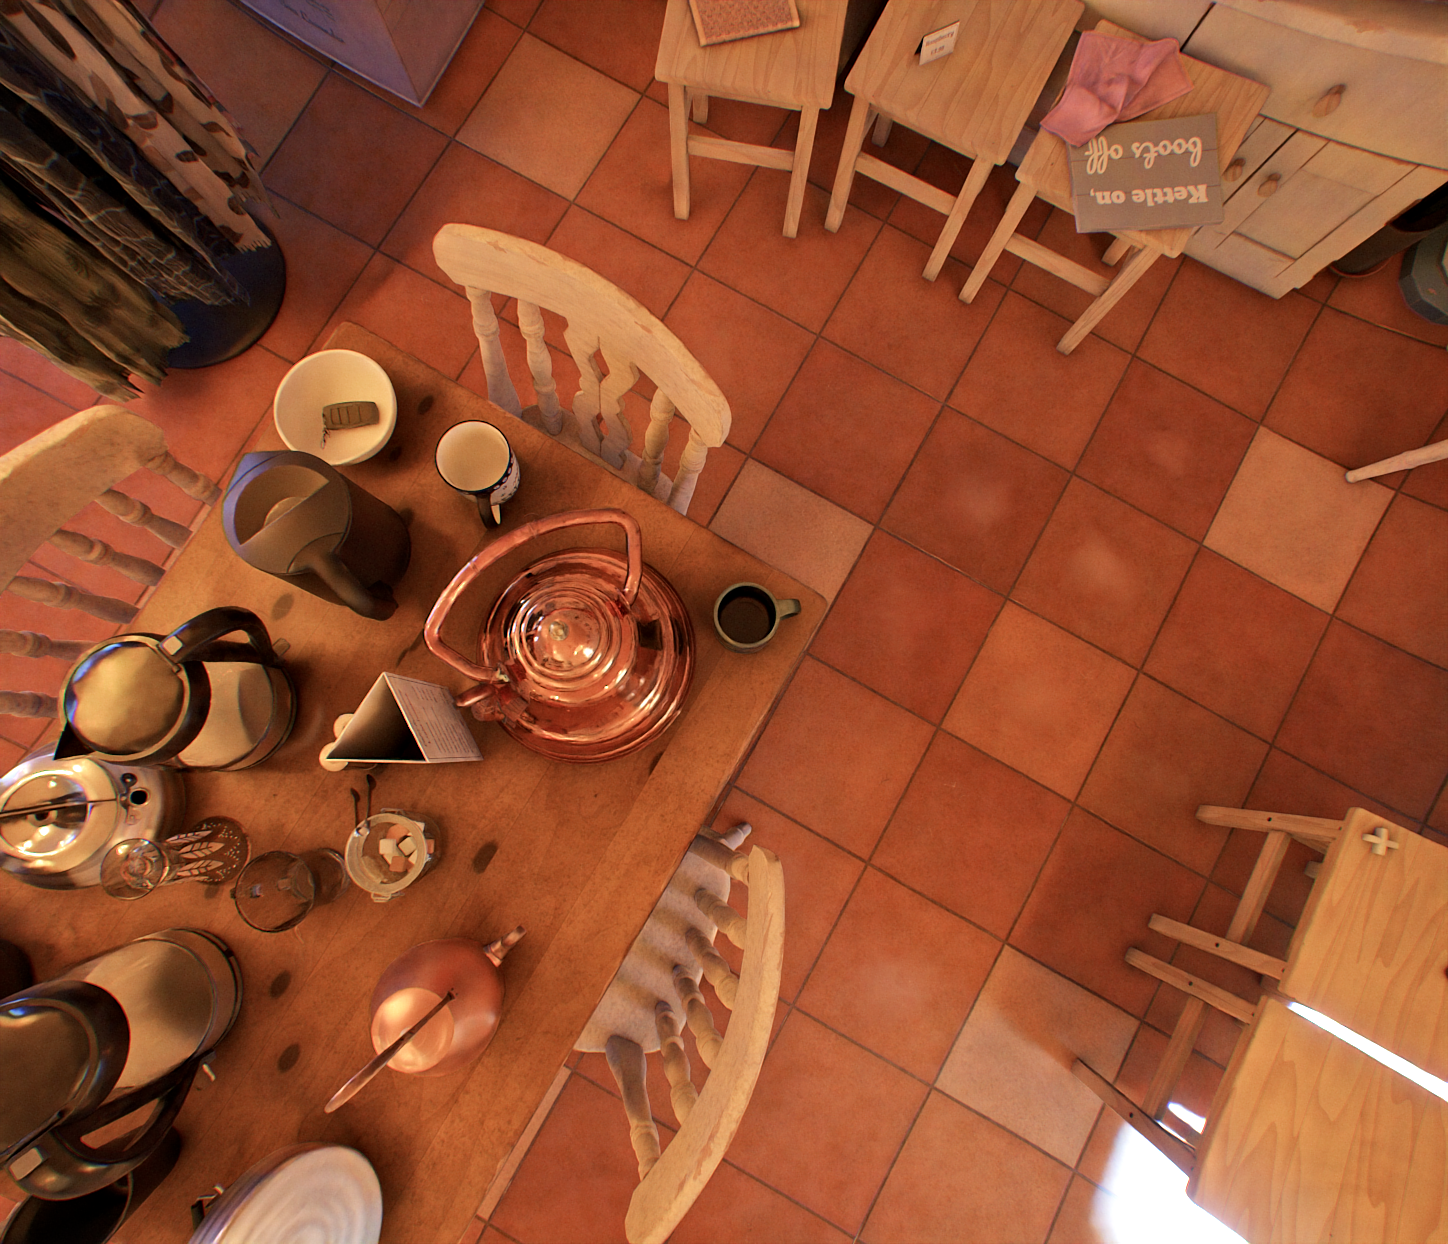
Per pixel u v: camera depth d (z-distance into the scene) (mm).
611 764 1042
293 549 871
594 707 923
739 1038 933
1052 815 1796
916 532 1874
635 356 1080
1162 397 1929
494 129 1987
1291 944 1389
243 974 1001
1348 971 1328
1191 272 1973
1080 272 1691
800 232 1967
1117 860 1786
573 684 879
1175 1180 1703
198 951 953
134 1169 901
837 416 1907
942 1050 1727
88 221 1430
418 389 1103
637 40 2026
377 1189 936
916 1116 1710
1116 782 1808
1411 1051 1315
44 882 953
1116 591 1865
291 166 1964
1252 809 1806
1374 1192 1290
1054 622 1854
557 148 1984
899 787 1797
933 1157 1698
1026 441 1908
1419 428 1929
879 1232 1678
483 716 973
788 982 1739
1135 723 1826
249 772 1033
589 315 1068
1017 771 1808
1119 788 1806
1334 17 1454
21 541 1027
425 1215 969
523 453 1094
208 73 1987
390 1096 985
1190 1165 1331
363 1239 915
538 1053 995
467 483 1076
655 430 1193
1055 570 1869
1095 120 1498
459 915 1015
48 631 1807
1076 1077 1694
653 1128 1057
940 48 1516
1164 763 1815
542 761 1041
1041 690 1832
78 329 1545
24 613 1812
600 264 1946
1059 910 1769
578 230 1956
